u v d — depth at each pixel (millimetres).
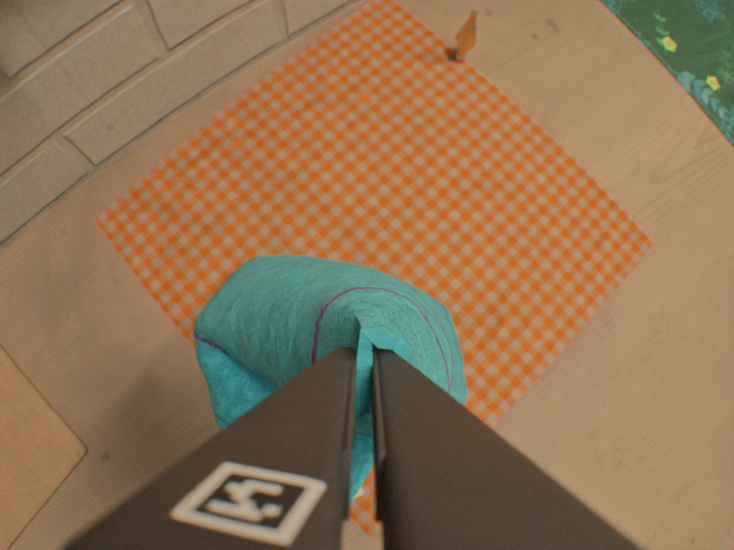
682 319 439
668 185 468
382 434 90
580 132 474
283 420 92
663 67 501
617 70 495
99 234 428
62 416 392
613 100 486
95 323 411
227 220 436
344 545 384
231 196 441
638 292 442
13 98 305
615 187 464
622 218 456
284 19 447
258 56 470
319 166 451
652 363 429
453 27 493
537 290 437
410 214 445
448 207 449
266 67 472
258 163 449
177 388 404
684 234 458
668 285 445
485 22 497
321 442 84
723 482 407
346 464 84
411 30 488
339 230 439
